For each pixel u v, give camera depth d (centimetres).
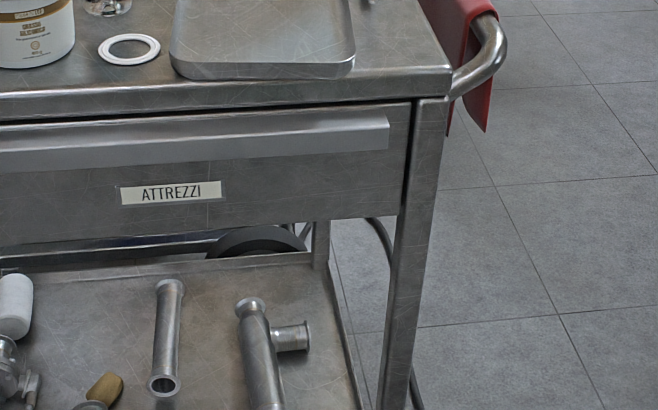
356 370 156.7
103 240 157.1
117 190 75.1
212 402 130.2
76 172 73.4
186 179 75.7
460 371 157.4
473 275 176.9
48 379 132.4
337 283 173.7
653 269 180.3
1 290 139.0
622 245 185.8
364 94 73.0
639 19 267.5
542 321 167.7
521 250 183.3
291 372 135.2
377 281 174.5
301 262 154.4
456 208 193.3
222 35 75.4
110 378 130.6
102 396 128.3
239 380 133.6
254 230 155.0
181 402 130.0
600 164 208.2
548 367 158.9
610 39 256.8
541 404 152.4
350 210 80.9
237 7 79.6
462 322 166.8
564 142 214.7
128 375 133.6
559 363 159.7
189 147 70.5
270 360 130.3
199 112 72.2
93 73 70.0
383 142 73.4
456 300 171.2
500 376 156.9
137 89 69.3
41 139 69.1
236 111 72.5
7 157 68.4
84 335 139.5
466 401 152.3
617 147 213.9
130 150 69.8
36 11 67.3
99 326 141.1
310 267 153.6
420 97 74.8
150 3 79.7
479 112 90.9
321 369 135.9
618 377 157.7
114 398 128.8
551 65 243.7
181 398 130.6
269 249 155.7
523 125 219.9
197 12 78.5
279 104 72.4
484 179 201.9
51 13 68.3
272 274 151.9
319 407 130.3
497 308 170.0
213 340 139.7
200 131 70.8
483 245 184.1
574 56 248.1
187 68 68.6
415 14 80.0
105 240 157.2
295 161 76.4
